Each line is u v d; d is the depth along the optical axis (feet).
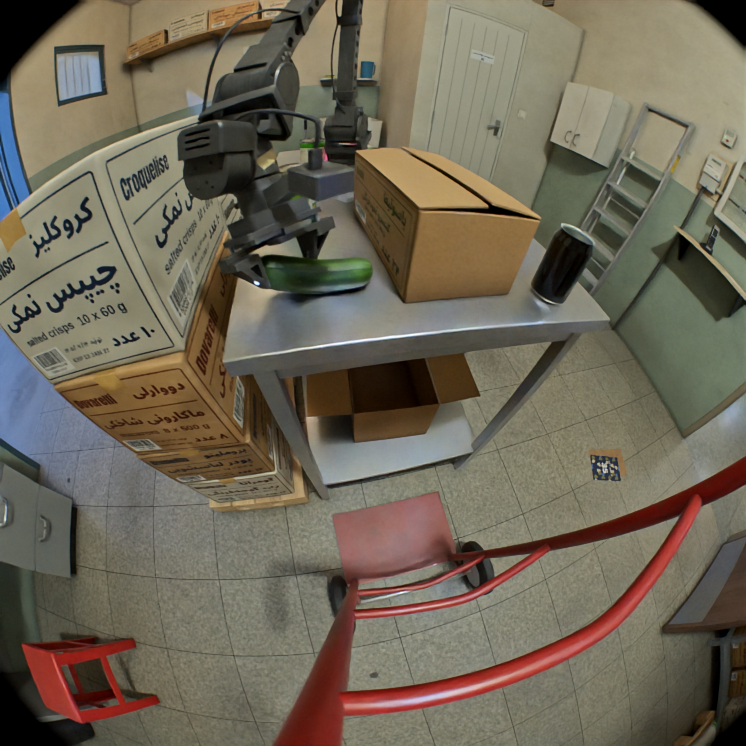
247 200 0.798
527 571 2.835
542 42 3.030
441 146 5.803
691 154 2.248
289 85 0.578
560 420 4.187
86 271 0.558
